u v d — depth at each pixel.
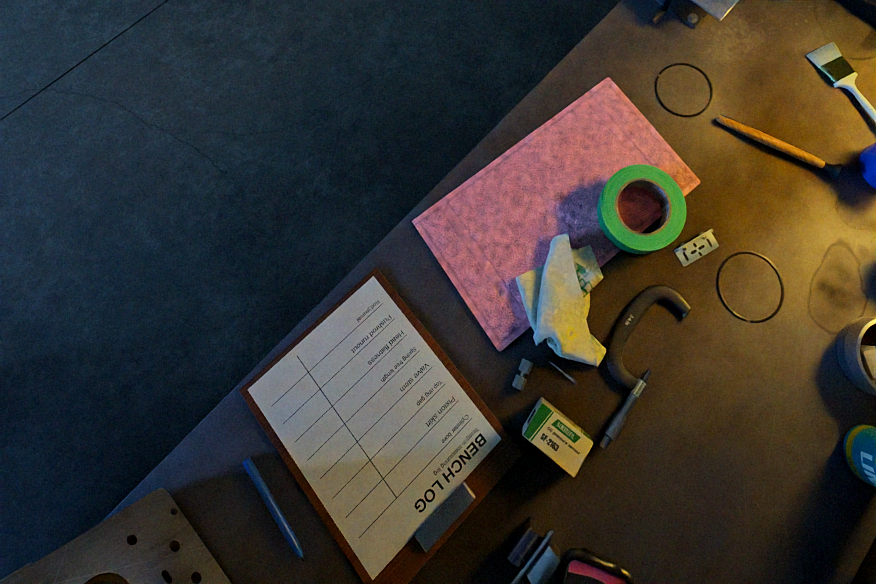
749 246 0.851
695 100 0.944
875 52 0.988
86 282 1.634
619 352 0.779
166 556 0.645
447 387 0.763
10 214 1.705
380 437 0.738
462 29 1.995
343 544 0.693
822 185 0.891
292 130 1.832
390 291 0.810
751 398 0.770
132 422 1.499
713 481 0.731
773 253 0.848
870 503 0.725
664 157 0.899
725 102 0.944
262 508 0.709
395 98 1.884
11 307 1.603
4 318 1.591
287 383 0.760
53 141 1.798
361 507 0.708
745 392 0.773
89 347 1.567
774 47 0.988
